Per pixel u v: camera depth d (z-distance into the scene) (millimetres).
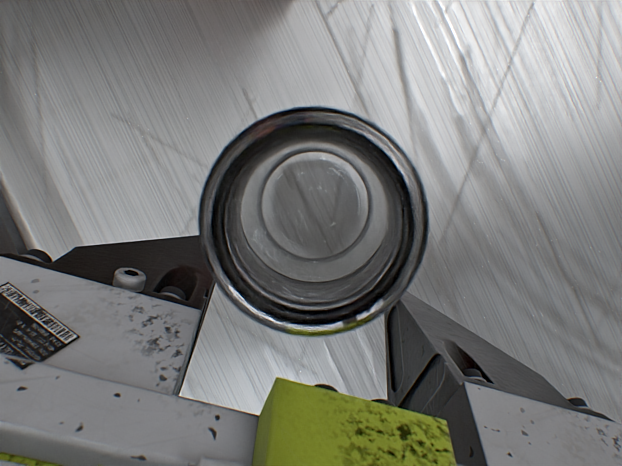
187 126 257
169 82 256
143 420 70
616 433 102
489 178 255
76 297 85
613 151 253
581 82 252
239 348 263
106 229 261
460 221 257
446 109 254
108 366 76
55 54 257
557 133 253
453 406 101
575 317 258
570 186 254
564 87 252
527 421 96
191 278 113
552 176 254
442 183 256
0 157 260
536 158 254
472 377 107
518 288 258
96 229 261
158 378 77
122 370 76
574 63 251
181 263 118
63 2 256
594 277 257
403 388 128
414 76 254
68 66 257
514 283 258
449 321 143
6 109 259
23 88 258
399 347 140
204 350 263
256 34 254
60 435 65
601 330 258
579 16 250
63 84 258
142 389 74
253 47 255
